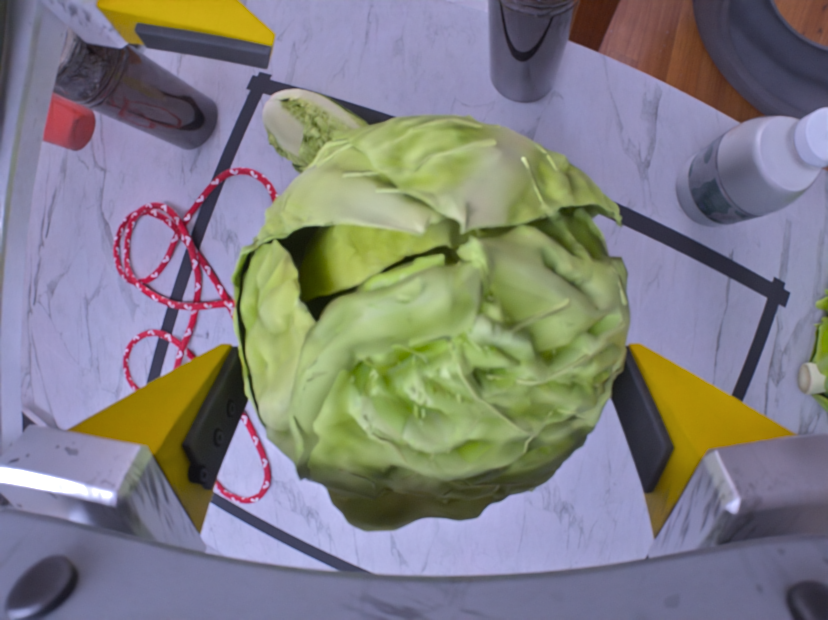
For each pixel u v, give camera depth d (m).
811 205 0.449
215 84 0.559
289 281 0.065
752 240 0.464
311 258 0.079
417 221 0.055
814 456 0.052
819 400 0.416
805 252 0.452
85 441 0.061
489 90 0.509
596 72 0.490
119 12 0.069
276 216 0.075
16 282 0.082
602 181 0.492
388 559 0.533
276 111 0.466
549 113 0.499
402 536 0.530
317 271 0.076
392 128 0.070
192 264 0.548
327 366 0.057
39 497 0.055
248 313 0.079
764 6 1.039
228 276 0.557
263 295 0.070
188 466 0.074
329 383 0.059
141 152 0.578
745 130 0.321
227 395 0.089
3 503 0.076
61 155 0.605
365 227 0.070
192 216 0.558
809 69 1.072
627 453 0.490
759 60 1.113
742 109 1.152
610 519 0.493
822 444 0.053
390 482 0.070
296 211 0.070
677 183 0.469
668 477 0.069
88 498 0.053
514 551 0.510
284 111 0.462
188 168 0.565
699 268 0.476
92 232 0.593
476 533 0.517
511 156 0.065
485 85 0.509
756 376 0.465
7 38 0.067
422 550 0.527
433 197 0.056
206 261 0.558
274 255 0.070
